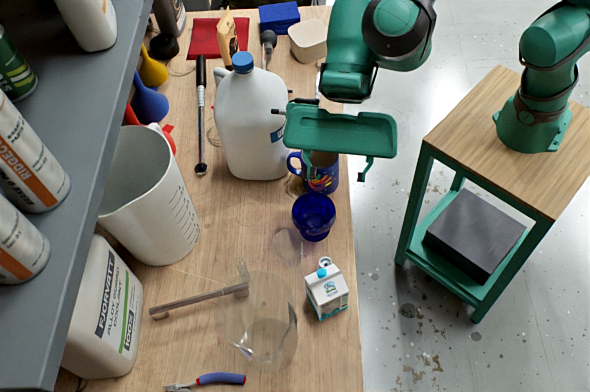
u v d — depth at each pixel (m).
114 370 0.844
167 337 0.918
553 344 1.757
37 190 0.550
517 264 1.383
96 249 0.789
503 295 1.865
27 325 0.504
